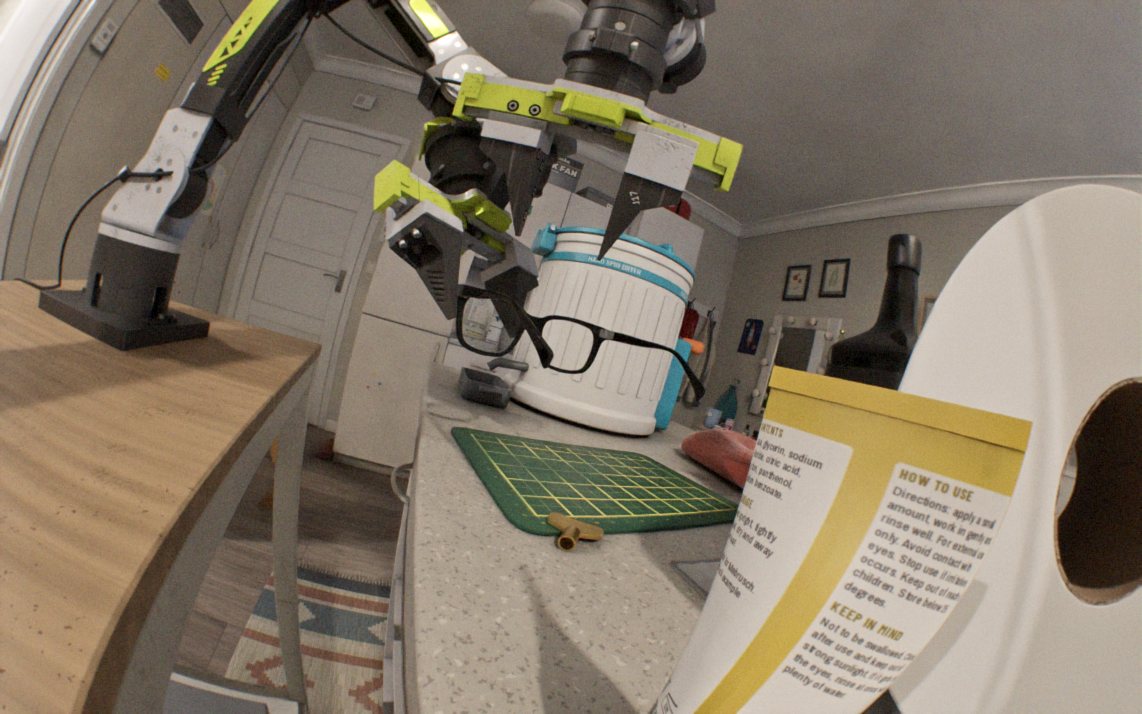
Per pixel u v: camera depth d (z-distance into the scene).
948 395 0.078
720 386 3.102
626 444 0.494
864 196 1.946
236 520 1.020
